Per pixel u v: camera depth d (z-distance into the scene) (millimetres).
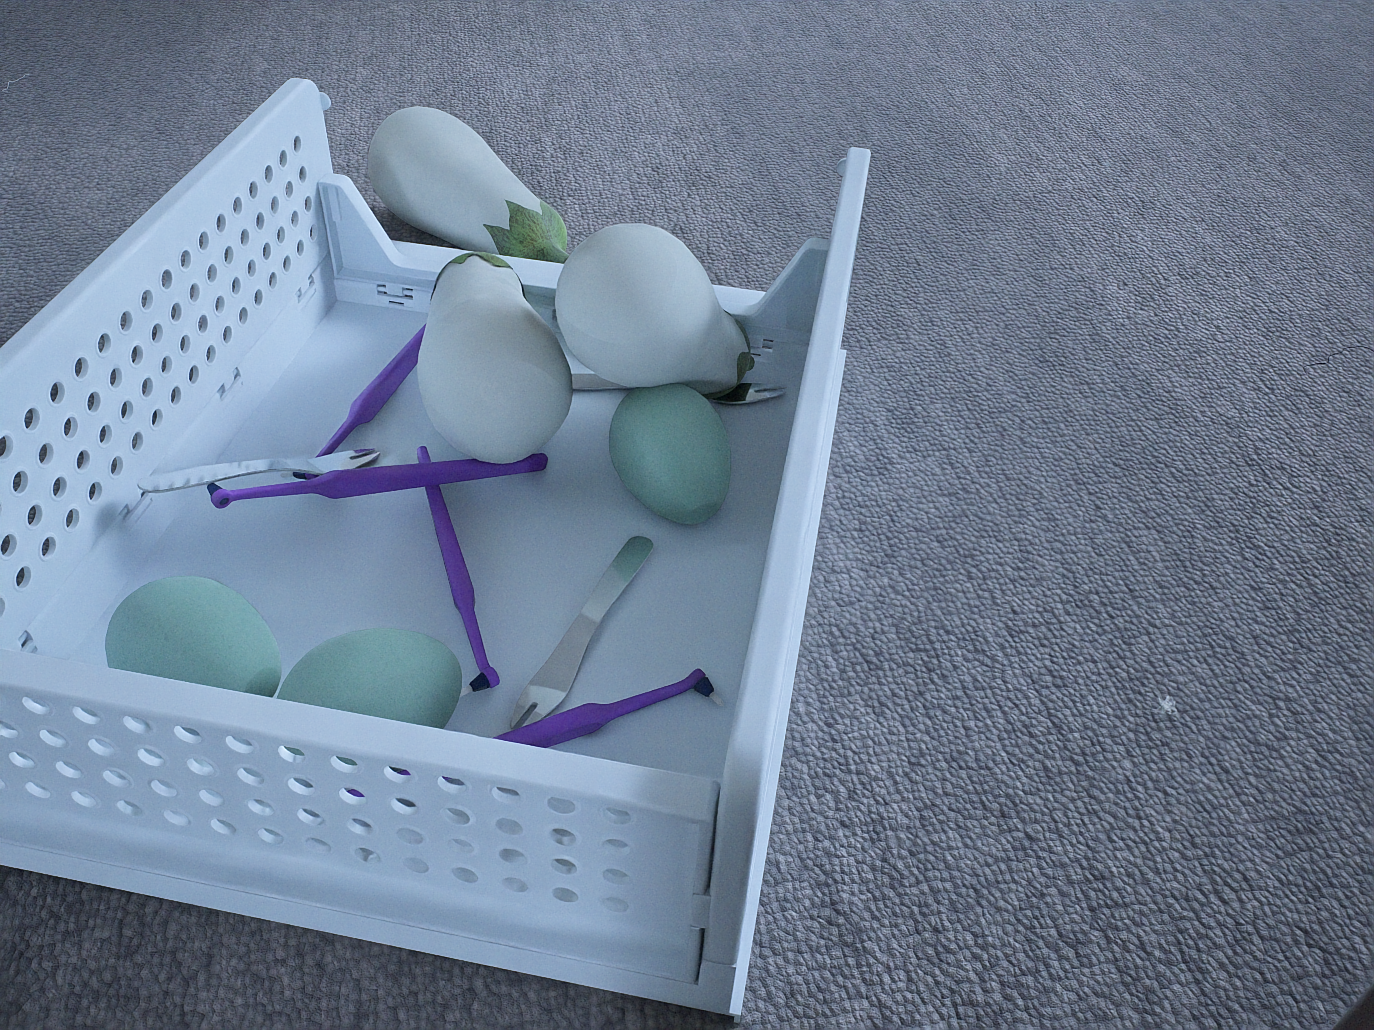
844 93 1022
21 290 753
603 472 639
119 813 442
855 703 539
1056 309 787
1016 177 922
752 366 703
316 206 701
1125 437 690
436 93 989
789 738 524
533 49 1064
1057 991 444
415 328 730
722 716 523
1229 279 824
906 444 677
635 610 567
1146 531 632
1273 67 1104
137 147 899
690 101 998
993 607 587
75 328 500
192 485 548
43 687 375
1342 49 1144
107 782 427
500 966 437
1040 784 511
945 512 636
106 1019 422
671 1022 430
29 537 492
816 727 529
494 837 403
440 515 592
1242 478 667
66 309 494
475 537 599
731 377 658
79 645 538
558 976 433
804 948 453
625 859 397
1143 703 546
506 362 569
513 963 433
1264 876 483
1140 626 581
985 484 654
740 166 916
